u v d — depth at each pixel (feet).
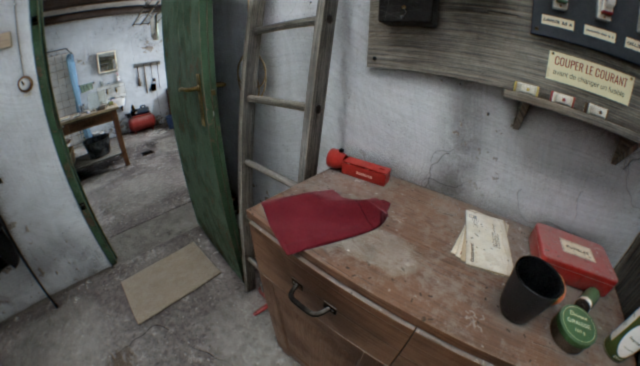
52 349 1.878
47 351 1.799
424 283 1.137
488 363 0.743
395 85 1.950
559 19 0.860
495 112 1.474
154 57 13.091
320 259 1.308
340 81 2.307
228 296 3.827
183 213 5.966
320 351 1.839
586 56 0.845
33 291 2.381
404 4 1.403
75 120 6.228
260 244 1.709
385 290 1.110
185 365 2.541
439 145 1.878
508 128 1.444
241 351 2.923
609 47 0.692
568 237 1.128
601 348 0.532
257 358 2.854
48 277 2.690
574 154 1.139
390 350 1.138
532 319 0.825
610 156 0.935
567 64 0.958
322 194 1.770
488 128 1.550
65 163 2.804
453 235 1.484
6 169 1.865
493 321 0.872
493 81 1.358
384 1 1.483
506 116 1.426
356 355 1.420
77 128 6.468
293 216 1.625
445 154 1.868
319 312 1.325
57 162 2.670
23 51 1.639
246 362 2.772
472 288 1.073
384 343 1.150
